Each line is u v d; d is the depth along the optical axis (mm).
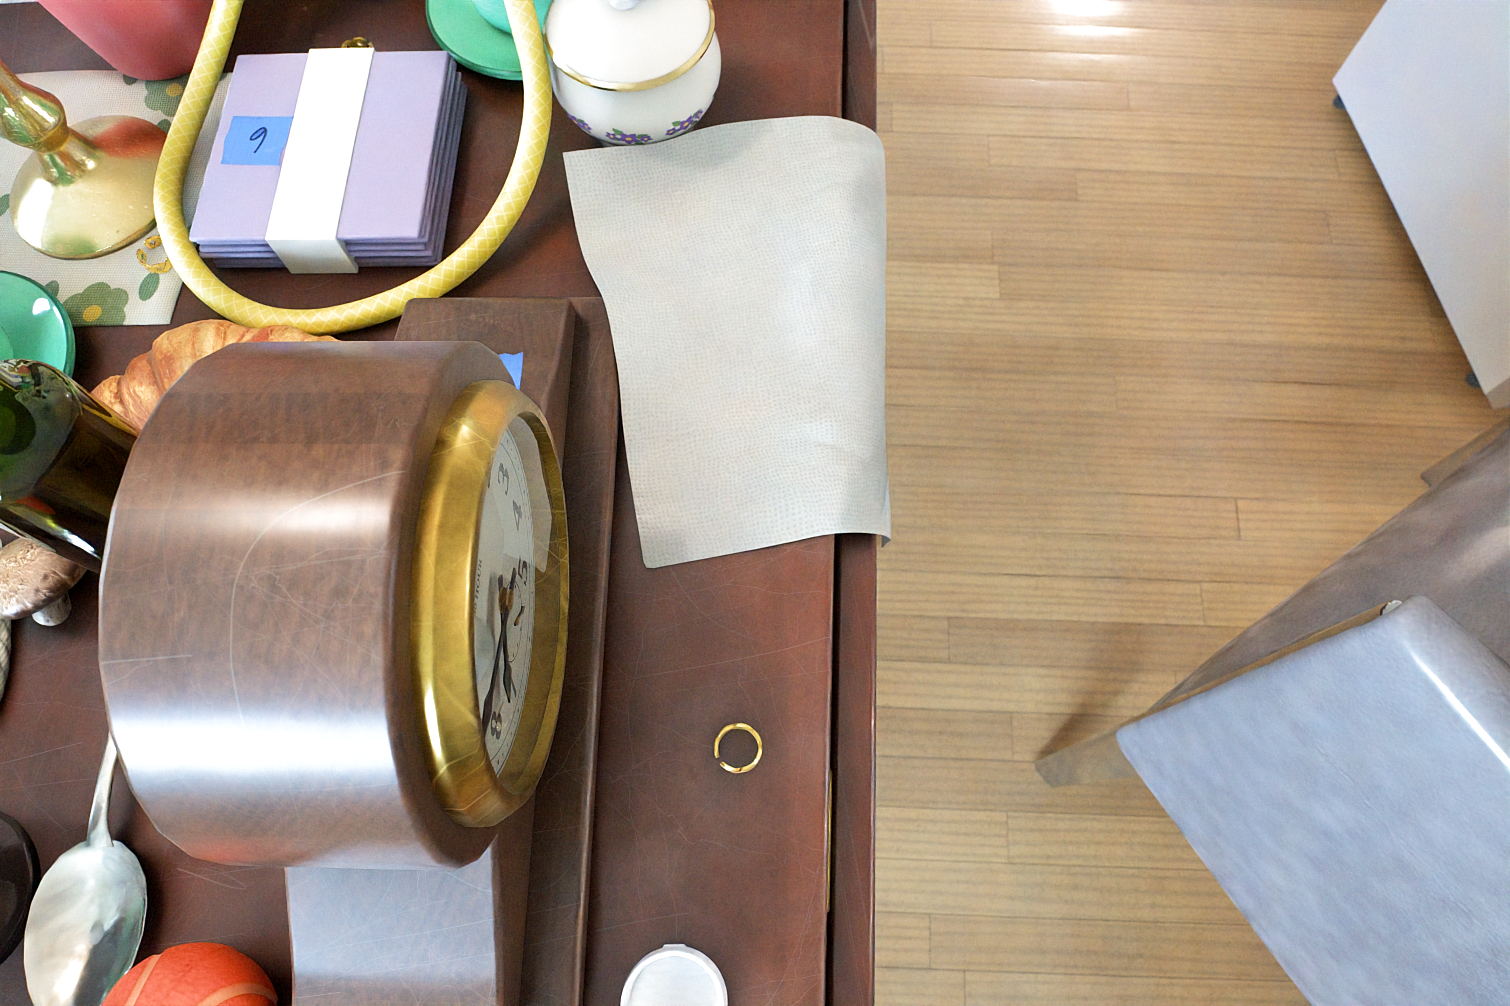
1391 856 572
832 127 546
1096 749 946
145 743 254
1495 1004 554
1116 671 1196
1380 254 1402
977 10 1571
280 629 248
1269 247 1407
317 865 299
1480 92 1215
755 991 396
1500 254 1230
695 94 495
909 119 1494
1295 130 1481
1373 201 1434
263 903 410
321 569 249
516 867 370
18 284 499
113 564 250
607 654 446
